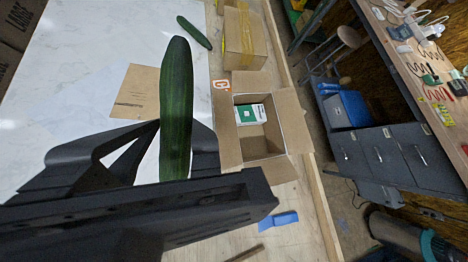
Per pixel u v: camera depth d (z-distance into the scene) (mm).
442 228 1042
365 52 1472
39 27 353
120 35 403
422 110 691
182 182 62
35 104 297
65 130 295
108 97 338
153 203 58
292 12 1845
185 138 128
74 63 346
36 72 318
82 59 352
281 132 317
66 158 59
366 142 980
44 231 51
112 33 400
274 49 558
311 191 396
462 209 952
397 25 912
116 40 395
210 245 297
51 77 322
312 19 1410
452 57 954
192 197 64
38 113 293
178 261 275
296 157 425
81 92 328
